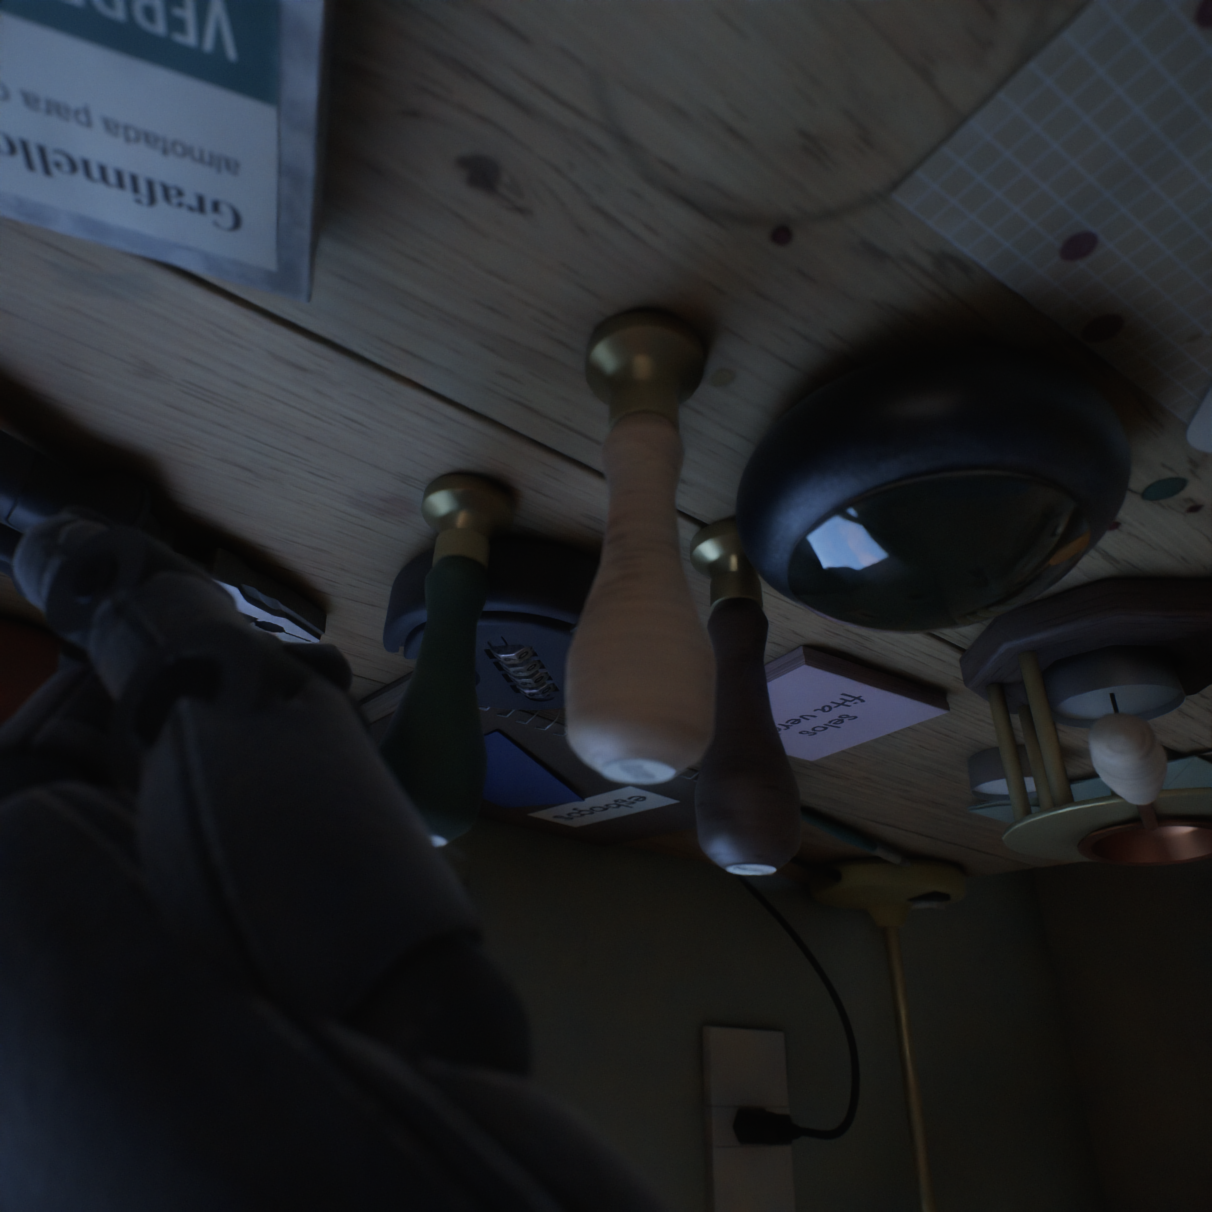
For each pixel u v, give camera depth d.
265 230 0.133
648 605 0.129
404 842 0.083
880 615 0.180
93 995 0.068
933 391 0.151
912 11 0.114
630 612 0.128
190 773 0.084
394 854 0.080
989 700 0.276
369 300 0.163
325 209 0.145
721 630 0.212
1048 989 0.837
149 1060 0.063
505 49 0.121
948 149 0.130
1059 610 0.245
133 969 0.069
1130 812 0.223
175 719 0.092
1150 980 0.784
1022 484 0.152
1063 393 0.151
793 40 0.118
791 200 0.140
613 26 0.117
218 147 0.121
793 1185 0.555
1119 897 0.828
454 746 0.174
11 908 0.076
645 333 0.159
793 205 0.141
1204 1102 0.722
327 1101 0.060
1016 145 0.129
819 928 0.678
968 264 0.149
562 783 0.381
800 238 0.146
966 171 0.133
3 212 0.133
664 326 0.159
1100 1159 0.771
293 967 0.069
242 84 0.113
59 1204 0.060
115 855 0.080
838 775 0.414
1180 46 0.115
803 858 0.584
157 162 0.123
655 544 0.139
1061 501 0.156
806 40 0.118
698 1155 0.532
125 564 0.114
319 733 0.091
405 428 0.196
